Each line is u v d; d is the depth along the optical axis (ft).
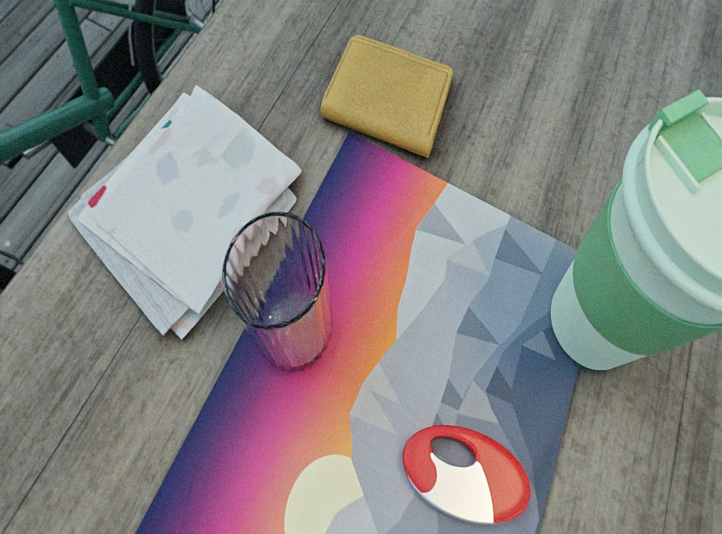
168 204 1.274
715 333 1.180
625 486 1.047
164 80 1.497
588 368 1.147
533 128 1.424
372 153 1.379
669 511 1.028
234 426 1.088
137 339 1.176
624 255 0.797
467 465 1.056
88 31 5.533
